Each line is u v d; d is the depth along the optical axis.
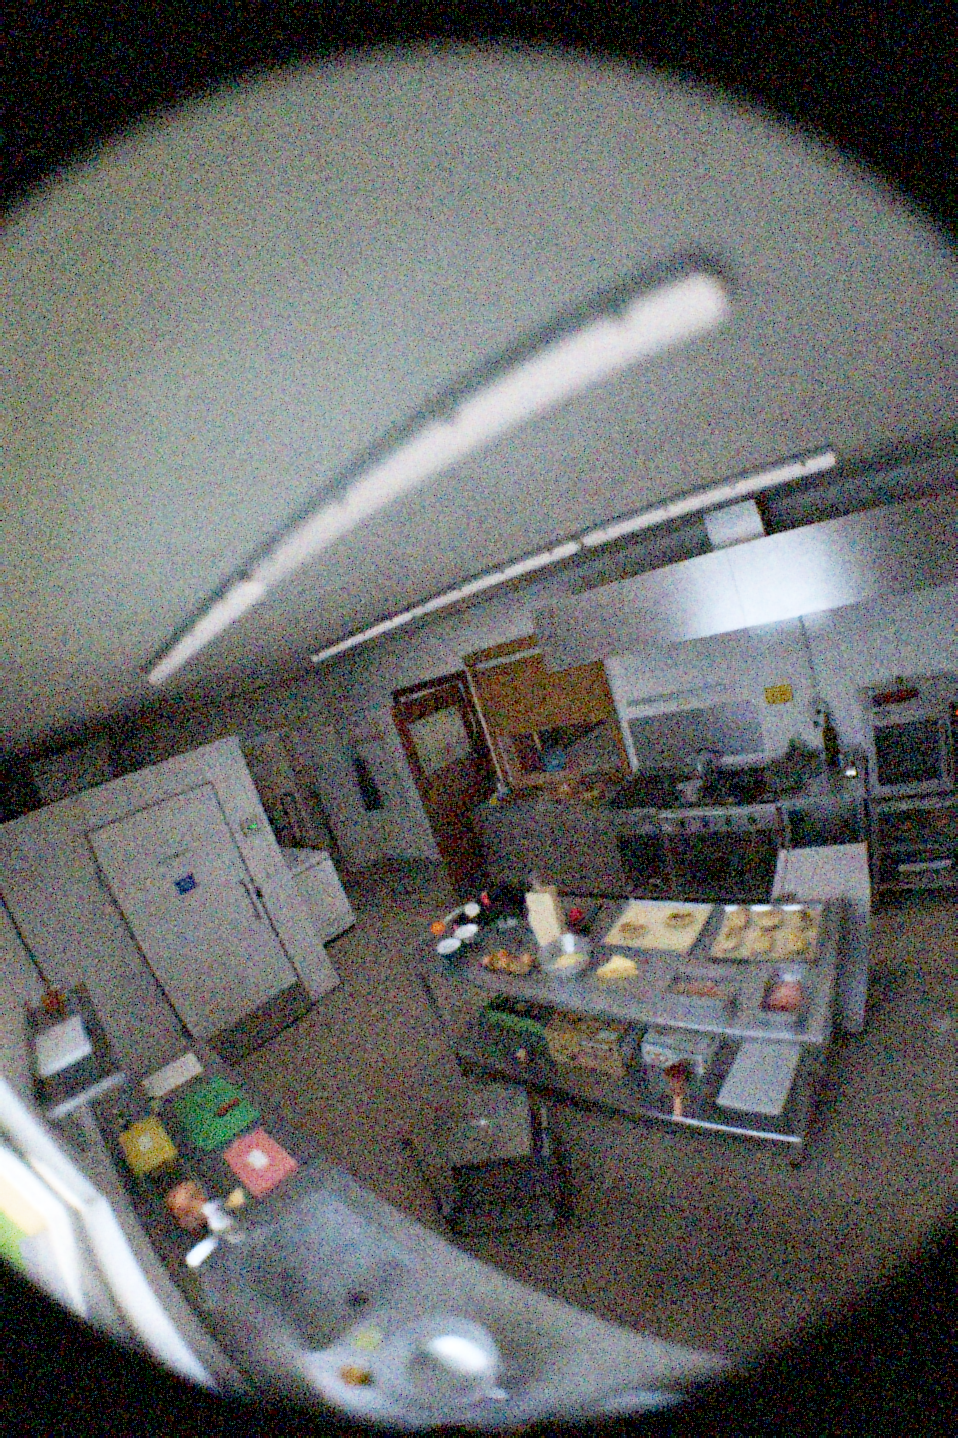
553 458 1.235
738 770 3.485
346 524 1.049
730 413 1.115
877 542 1.837
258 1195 1.132
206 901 3.243
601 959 1.991
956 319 0.523
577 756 8.984
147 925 2.909
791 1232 1.068
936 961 1.936
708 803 3.220
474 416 0.751
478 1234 1.540
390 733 5.957
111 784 2.944
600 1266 1.246
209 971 3.155
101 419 0.476
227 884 3.379
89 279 0.264
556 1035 2.169
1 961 1.518
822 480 2.367
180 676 2.815
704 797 3.251
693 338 0.695
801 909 1.767
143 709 3.663
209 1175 1.231
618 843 3.671
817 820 3.243
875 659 2.696
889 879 2.505
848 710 2.907
